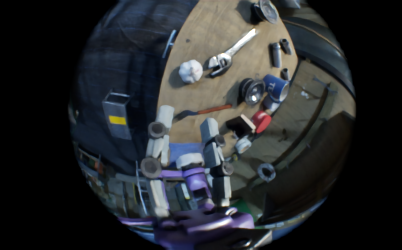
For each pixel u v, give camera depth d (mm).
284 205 190
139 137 1161
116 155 1080
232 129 327
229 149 554
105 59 346
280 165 372
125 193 1366
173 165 416
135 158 1385
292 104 401
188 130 301
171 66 168
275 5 247
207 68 198
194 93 231
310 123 282
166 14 449
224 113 323
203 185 300
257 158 547
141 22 376
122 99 743
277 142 452
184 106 241
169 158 362
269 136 512
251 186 485
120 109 564
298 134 341
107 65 409
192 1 427
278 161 408
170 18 502
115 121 578
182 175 328
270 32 185
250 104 274
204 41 161
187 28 129
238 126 323
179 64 173
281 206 203
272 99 326
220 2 100
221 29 153
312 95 279
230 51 187
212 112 296
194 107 257
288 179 297
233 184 654
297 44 1143
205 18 125
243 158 652
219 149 70
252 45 203
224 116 333
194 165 366
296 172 273
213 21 135
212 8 110
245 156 641
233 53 192
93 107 451
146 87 844
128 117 904
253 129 307
